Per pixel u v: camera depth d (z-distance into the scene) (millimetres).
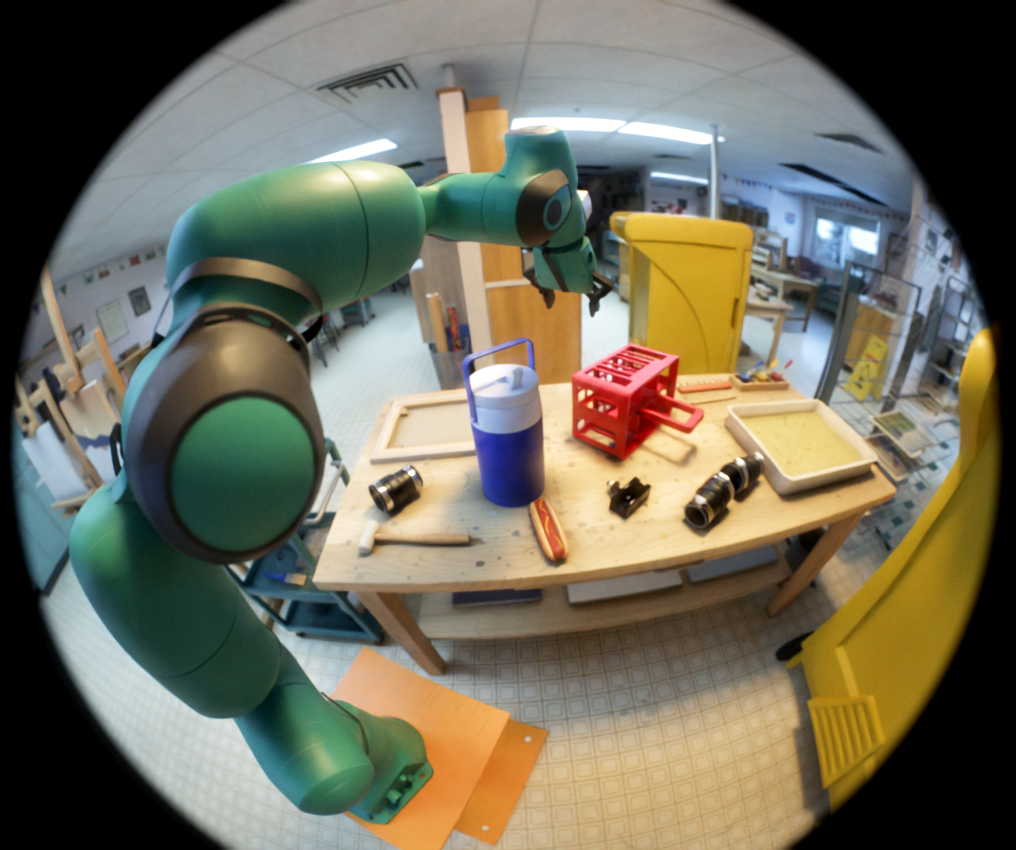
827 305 4186
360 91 1278
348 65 933
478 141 1454
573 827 613
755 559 1065
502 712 517
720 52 767
